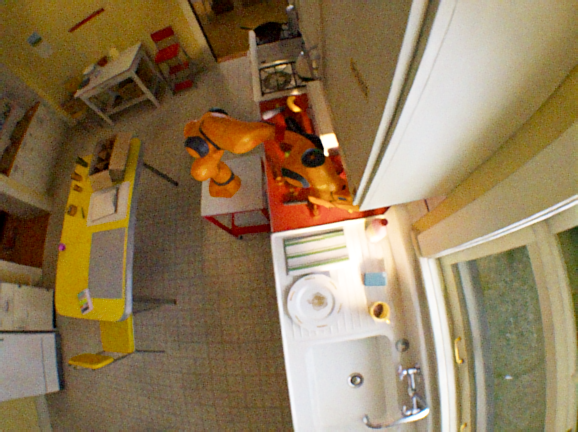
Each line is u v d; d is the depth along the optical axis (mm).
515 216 349
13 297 1595
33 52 2000
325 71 689
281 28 1708
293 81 1539
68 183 2913
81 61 2488
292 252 1122
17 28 1566
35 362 1527
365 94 375
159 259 2207
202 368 1771
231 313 1920
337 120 684
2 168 2107
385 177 470
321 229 1150
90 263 1467
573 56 146
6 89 2174
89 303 1330
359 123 457
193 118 2815
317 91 1207
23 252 2655
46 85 2586
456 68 206
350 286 1032
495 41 164
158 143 2775
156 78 3002
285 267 1110
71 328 2071
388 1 188
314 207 1087
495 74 207
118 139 1635
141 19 2249
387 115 304
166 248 2237
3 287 1495
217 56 3261
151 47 2670
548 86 209
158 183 2543
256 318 1875
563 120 213
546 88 213
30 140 2560
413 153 385
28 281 2187
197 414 1610
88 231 1574
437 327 727
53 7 1612
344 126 606
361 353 1061
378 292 998
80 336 2021
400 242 931
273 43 1708
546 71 184
